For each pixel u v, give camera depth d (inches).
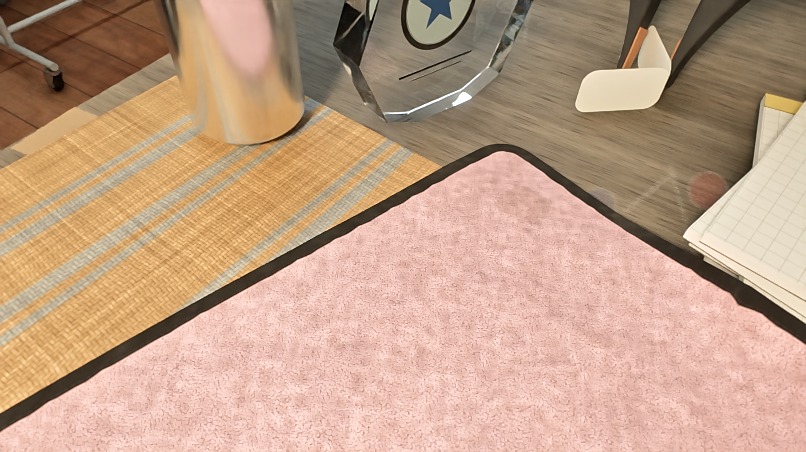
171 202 11.34
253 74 10.90
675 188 12.10
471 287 10.04
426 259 10.43
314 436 8.20
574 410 8.60
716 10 12.74
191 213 11.16
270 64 10.99
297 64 11.86
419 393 8.68
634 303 9.94
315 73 14.60
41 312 9.56
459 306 9.76
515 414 8.50
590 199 11.66
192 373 8.80
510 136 13.11
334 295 9.84
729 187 12.17
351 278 10.10
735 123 13.68
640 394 8.82
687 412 8.65
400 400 8.60
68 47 77.45
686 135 13.32
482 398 8.66
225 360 8.96
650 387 8.91
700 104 14.16
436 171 12.03
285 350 9.11
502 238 10.82
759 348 9.09
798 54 15.87
